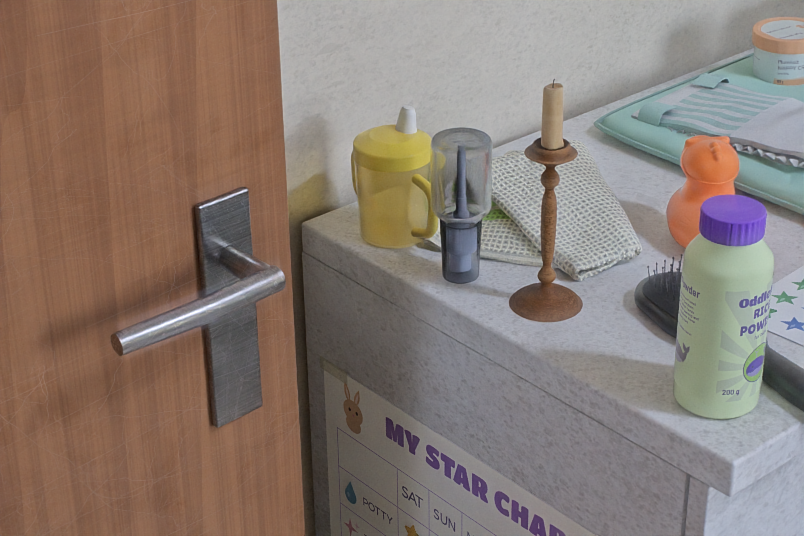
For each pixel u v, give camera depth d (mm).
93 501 1089
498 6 1523
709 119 1537
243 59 1043
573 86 1637
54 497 1064
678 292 1277
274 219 1112
